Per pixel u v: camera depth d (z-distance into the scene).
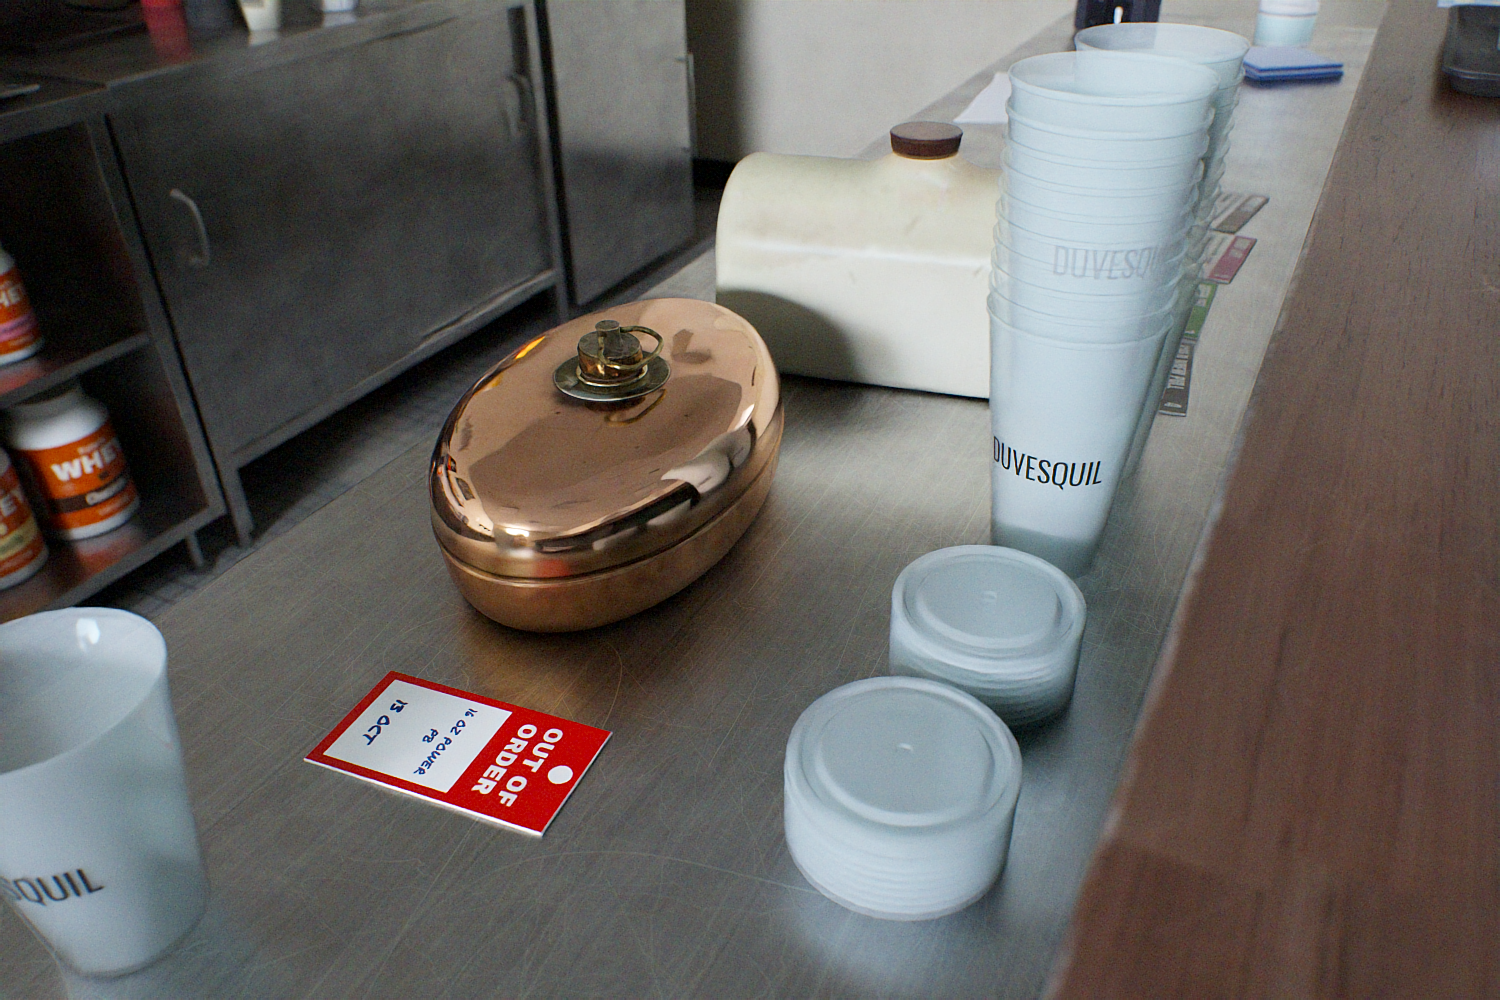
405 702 0.597
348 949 0.476
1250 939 0.265
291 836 0.526
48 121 1.687
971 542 0.713
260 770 0.561
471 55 2.569
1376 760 0.311
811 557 0.703
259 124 2.097
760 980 0.461
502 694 0.604
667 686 0.607
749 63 3.886
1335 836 0.290
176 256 2.011
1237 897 0.275
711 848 0.517
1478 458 0.441
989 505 0.748
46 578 1.973
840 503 0.753
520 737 0.574
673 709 0.592
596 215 3.076
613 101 3.021
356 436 2.679
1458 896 0.274
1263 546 0.395
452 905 0.493
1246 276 1.064
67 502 2.026
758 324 0.890
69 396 1.987
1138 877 0.280
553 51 2.757
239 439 2.226
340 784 0.552
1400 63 0.987
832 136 3.876
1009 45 3.469
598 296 3.354
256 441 2.260
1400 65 0.981
